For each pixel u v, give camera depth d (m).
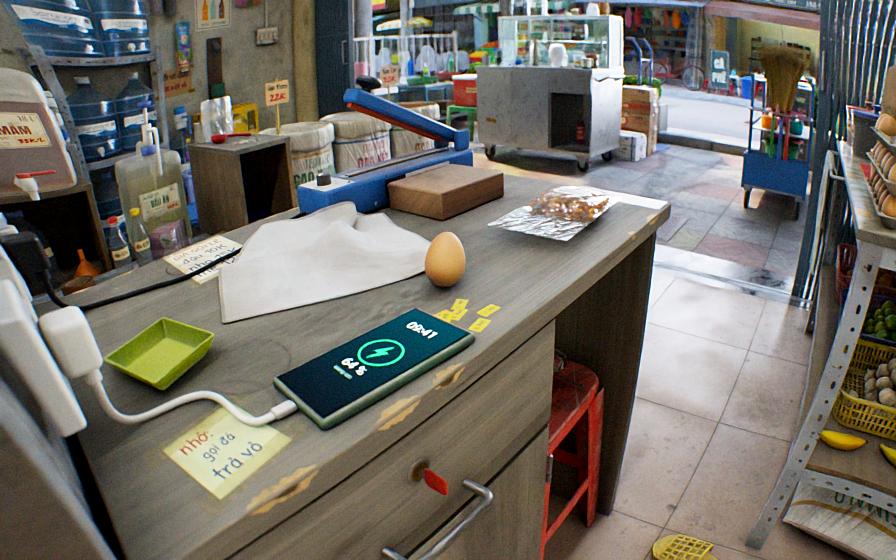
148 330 0.389
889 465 0.741
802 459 0.787
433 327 0.434
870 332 1.127
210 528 0.224
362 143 2.089
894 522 0.801
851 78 1.583
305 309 0.481
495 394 0.454
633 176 4.013
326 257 0.576
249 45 3.157
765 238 2.736
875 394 0.875
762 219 3.053
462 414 0.415
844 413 0.850
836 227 1.599
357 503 0.325
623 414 0.954
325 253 0.580
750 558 0.880
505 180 0.920
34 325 0.229
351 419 0.334
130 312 0.455
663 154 4.856
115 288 0.509
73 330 0.238
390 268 0.567
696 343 1.766
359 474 0.322
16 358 0.205
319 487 0.290
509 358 0.460
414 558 0.400
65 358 0.237
